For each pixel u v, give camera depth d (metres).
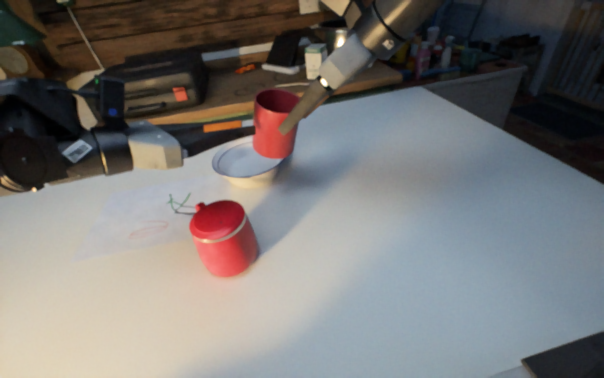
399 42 0.318
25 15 1.132
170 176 0.716
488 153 0.647
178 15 1.209
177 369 0.354
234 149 0.715
